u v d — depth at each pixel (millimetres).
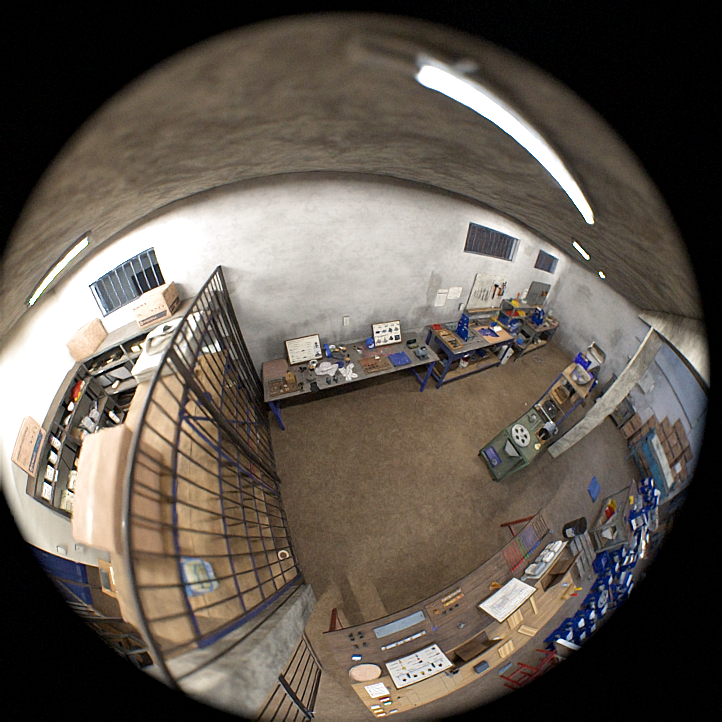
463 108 150
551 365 3892
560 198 392
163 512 446
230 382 1840
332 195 1529
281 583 1044
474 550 1558
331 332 2742
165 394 837
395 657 439
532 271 3026
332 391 3359
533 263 2863
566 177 173
